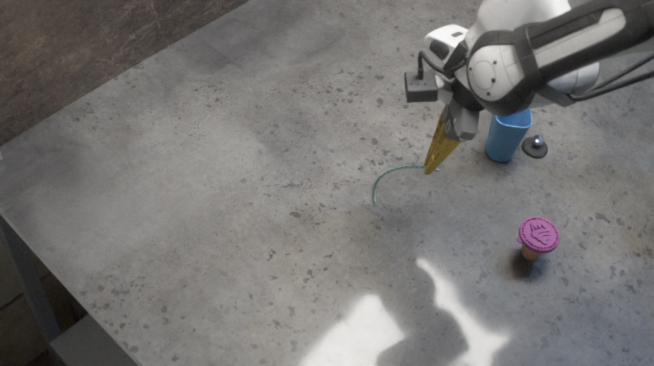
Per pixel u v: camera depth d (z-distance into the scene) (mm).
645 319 1143
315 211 1227
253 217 1210
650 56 871
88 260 1134
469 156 1328
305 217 1218
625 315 1146
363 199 1250
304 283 1141
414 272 1169
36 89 1248
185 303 1103
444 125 1118
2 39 1130
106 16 1274
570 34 785
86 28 1255
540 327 1123
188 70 1408
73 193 1210
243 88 1388
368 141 1331
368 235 1206
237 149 1296
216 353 1057
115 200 1208
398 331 1102
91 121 1310
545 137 1373
